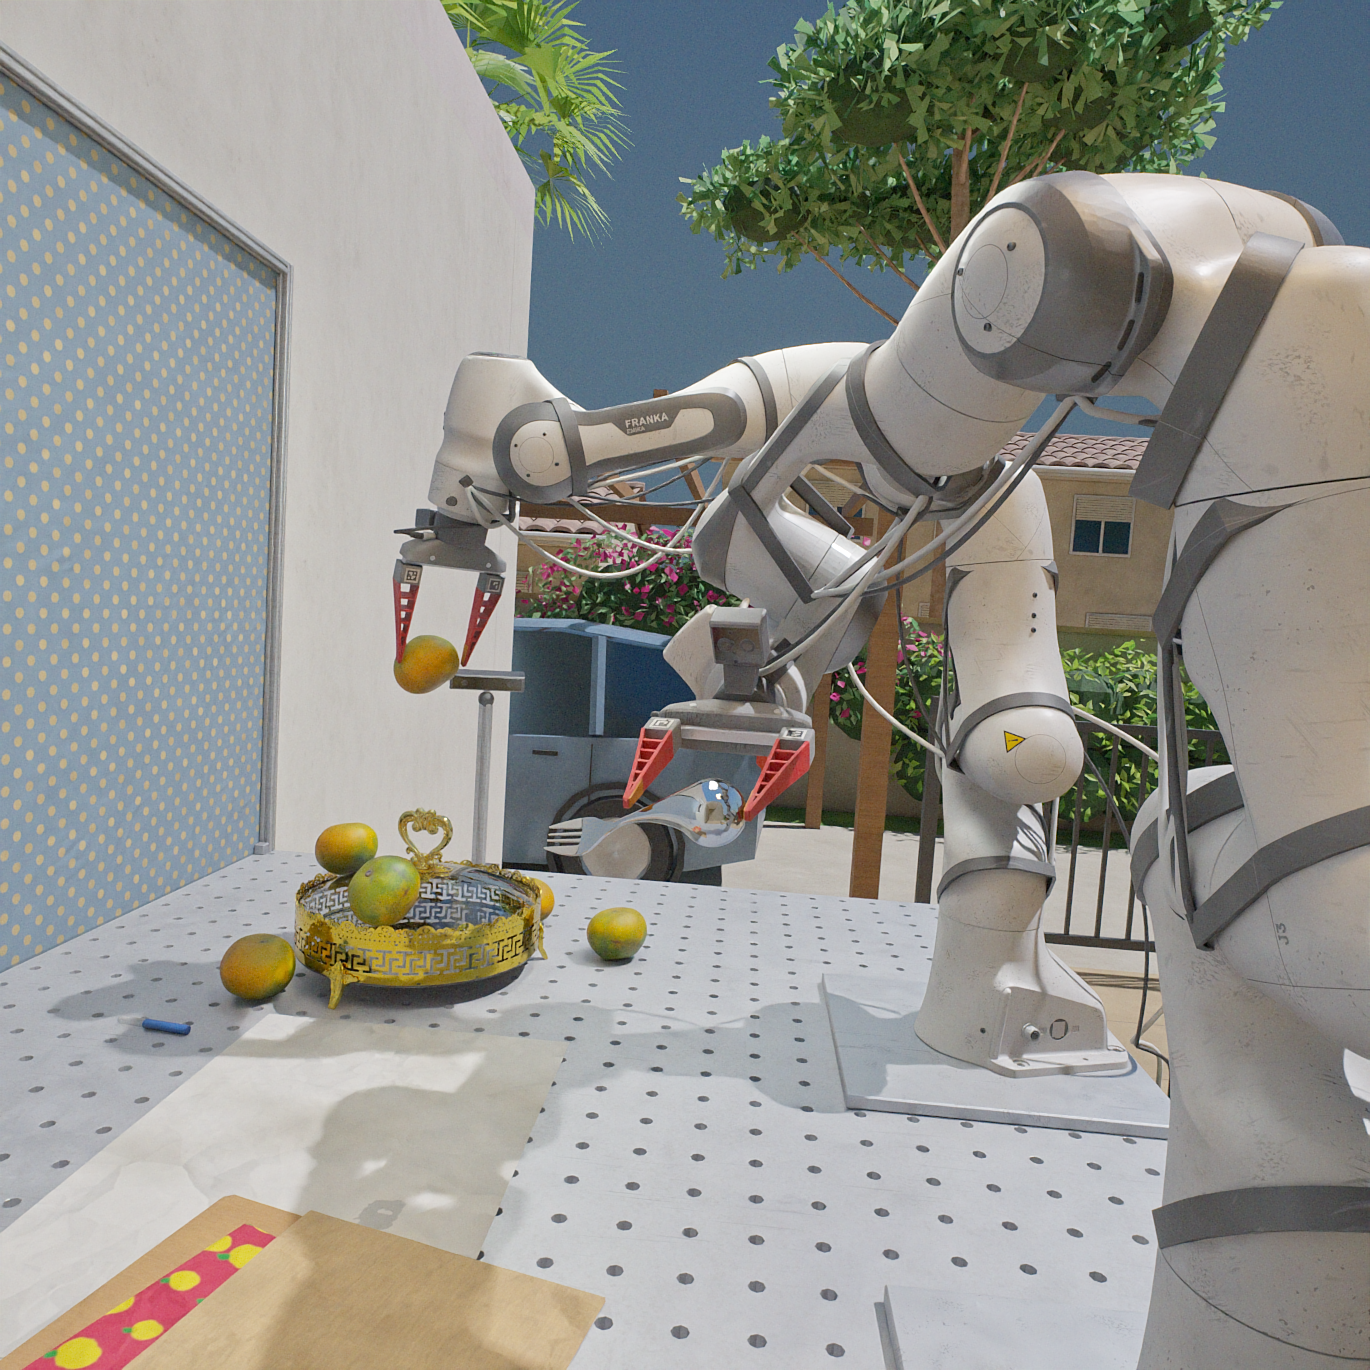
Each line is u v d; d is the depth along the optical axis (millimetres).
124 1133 811
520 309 3447
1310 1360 430
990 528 991
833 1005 1145
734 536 831
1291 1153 437
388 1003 1104
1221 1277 452
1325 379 403
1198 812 492
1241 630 432
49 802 1180
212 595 1505
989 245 477
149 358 1313
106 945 1225
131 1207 716
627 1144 843
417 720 2660
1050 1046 1023
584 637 5491
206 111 1503
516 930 1157
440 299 2614
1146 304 441
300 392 1867
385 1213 727
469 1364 587
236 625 1581
